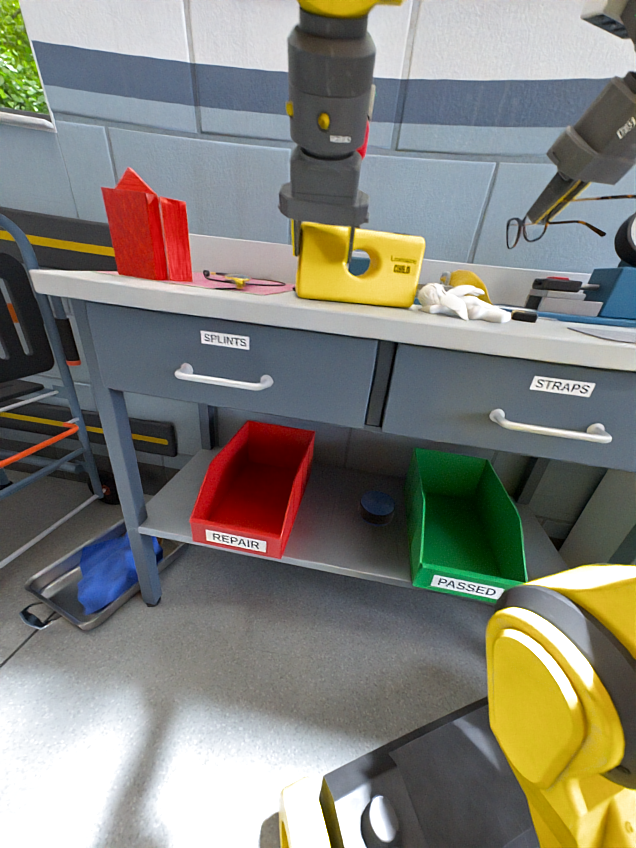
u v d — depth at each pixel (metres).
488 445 0.521
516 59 0.639
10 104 4.818
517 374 0.467
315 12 0.299
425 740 0.556
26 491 1.255
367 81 0.331
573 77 0.639
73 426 0.965
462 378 0.482
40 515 1.155
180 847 0.567
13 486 0.881
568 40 0.623
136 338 0.537
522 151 0.688
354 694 0.764
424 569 0.666
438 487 0.978
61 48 0.743
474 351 0.445
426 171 0.723
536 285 0.679
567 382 0.460
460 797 0.506
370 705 0.749
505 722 0.332
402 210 0.760
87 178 0.839
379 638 0.883
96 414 1.135
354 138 0.359
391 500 0.870
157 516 0.799
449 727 0.574
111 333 0.540
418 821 0.467
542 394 0.474
